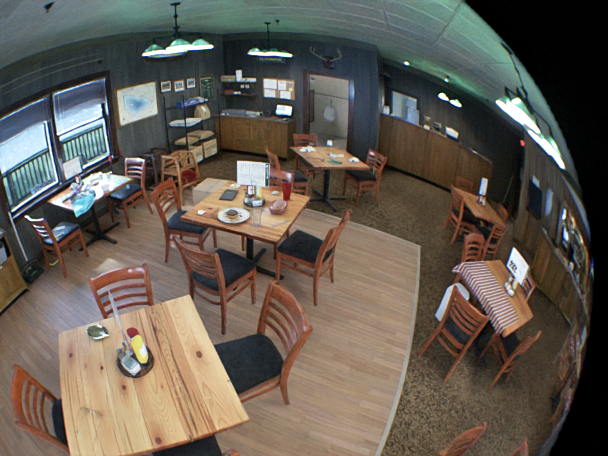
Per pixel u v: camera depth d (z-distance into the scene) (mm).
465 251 2284
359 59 3870
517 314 1470
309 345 2493
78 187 3553
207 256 2118
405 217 4121
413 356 2264
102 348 1613
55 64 2430
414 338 2413
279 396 2151
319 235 3733
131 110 4062
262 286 3074
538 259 2543
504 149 3981
